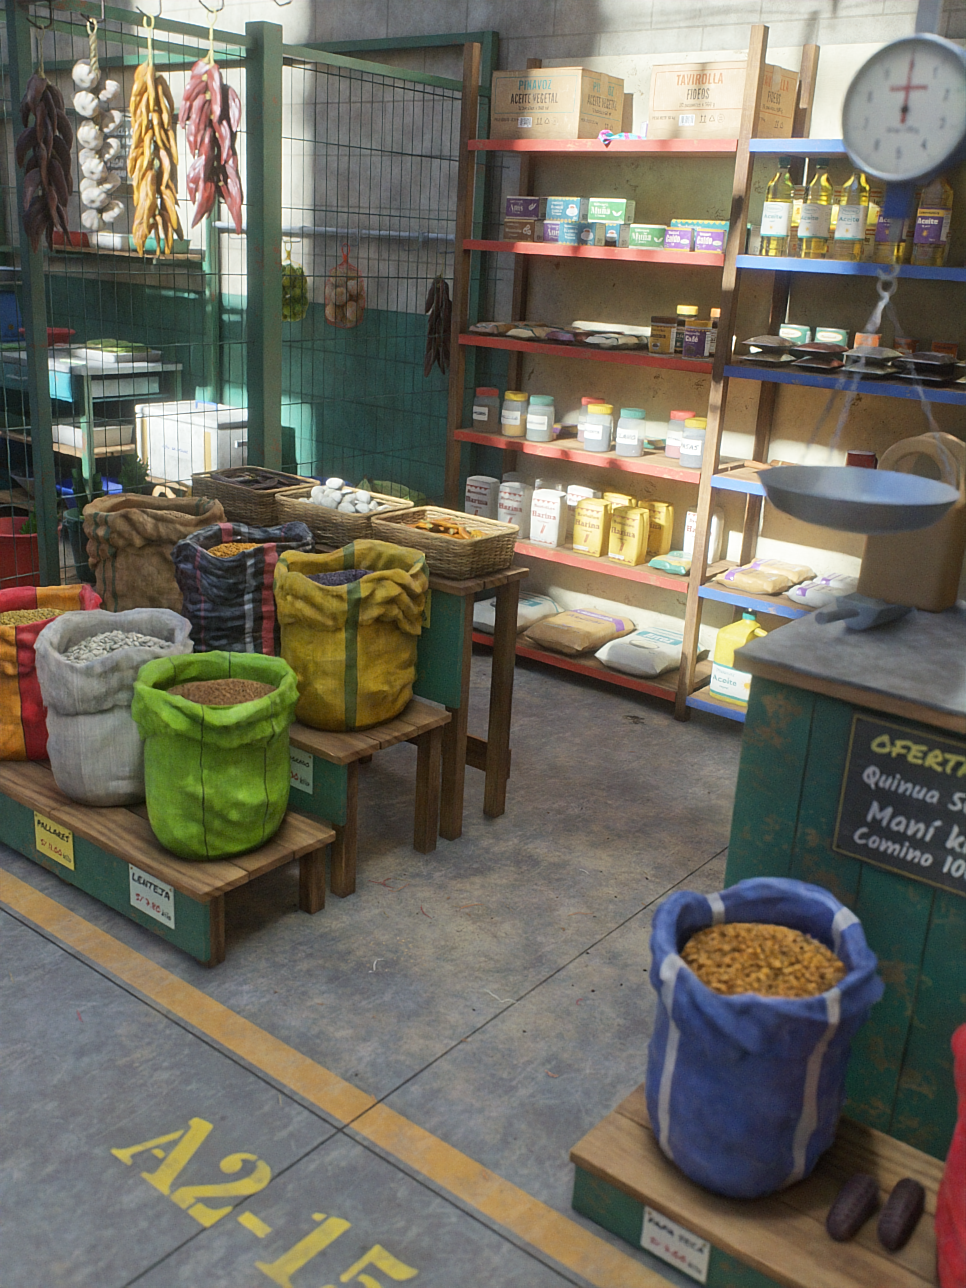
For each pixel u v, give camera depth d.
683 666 4.029
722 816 3.413
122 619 2.953
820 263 3.455
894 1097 2.096
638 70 4.100
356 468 5.352
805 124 3.755
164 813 2.541
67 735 2.729
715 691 4.016
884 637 2.187
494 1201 1.997
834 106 3.726
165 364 5.745
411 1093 2.238
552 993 2.561
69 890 2.846
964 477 2.370
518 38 4.393
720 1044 1.745
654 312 4.255
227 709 2.483
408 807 3.358
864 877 2.043
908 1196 1.833
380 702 2.854
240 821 2.584
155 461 5.483
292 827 2.779
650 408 4.345
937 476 3.770
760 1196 1.865
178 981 2.528
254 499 3.367
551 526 4.284
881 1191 1.902
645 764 3.728
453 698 3.038
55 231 5.920
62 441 5.771
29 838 2.895
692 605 3.959
